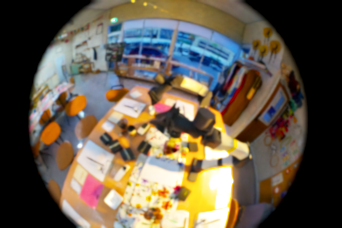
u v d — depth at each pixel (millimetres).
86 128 824
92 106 1708
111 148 526
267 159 991
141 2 900
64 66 1192
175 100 1159
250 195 787
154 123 346
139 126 761
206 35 1715
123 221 211
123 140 632
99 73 3243
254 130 1459
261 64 651
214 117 247
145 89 1212
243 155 260
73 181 240
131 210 293
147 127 741
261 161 1175
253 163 1433
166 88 480
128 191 385
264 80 772
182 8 1119
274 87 639
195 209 355
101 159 464
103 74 3167
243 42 1244
